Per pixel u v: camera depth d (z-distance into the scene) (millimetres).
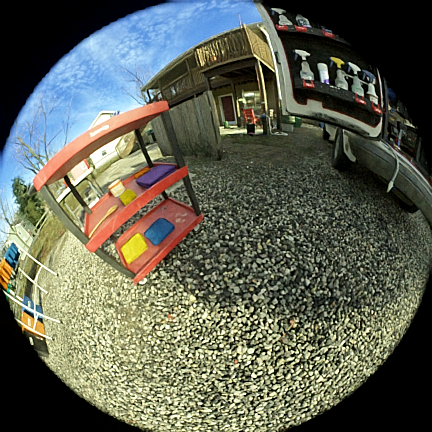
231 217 1032
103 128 245
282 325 427
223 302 585
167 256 854
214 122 1481
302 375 168
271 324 450
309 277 569
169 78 5009
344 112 312
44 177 127
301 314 435
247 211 1021
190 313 567
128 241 801
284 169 1439
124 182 737
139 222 952
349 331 223
